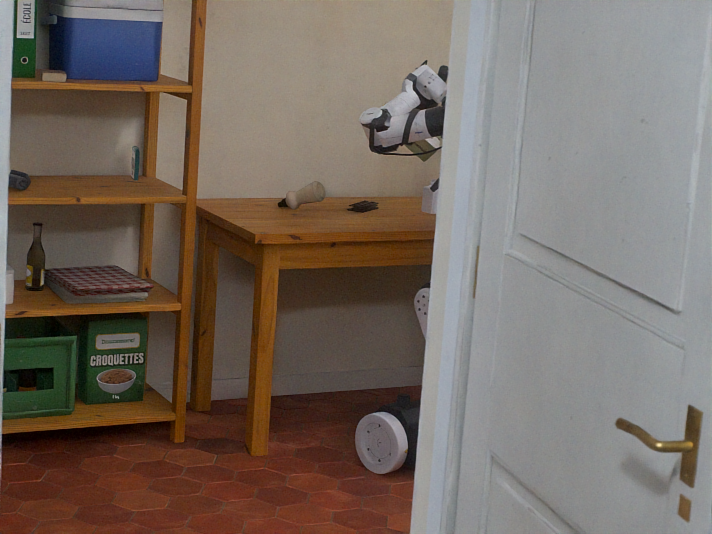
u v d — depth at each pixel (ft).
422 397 10.152
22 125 17.245
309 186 17.768
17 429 16.444
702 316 7.010
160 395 17.895
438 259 9.918
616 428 7.803
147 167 17.839
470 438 9.674
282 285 19.125
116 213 17.958
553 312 8.528
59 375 16.784
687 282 7.225
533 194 8.833
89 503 15.310
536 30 8.877
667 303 7.349
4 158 8.144
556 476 8.474
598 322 8.004
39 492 15.506
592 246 8.112
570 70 8.383
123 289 16.860
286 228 16.784
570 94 8.380
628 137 7.739
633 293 7.731
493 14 9.294
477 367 9.573
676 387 7.231
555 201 8.551
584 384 8.154
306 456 17.174
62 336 16.701
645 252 7.561
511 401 9.070
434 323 9.986
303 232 16.625
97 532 14.592
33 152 17.366
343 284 19.510
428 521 10.129
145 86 16.283
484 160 9.482
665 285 7.369
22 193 16.206
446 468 9.905
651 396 7.460
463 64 9.580
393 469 16.634
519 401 8.960
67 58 16.248
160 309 16.893
